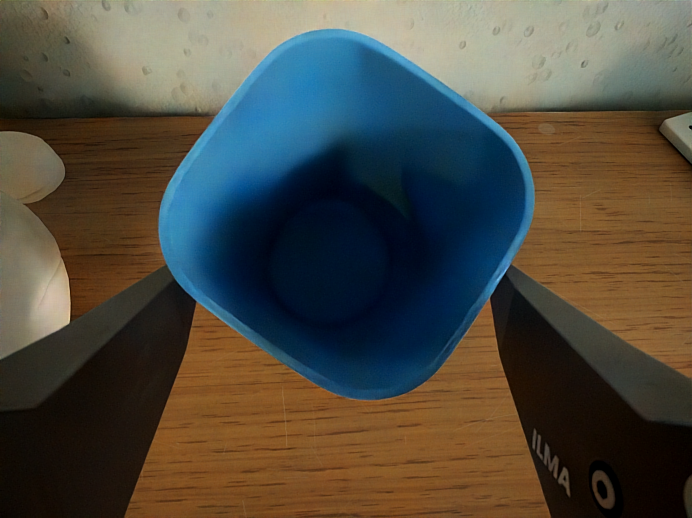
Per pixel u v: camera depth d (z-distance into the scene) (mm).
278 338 116
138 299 102
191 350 245
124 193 291
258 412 232
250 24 298
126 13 288
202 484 215
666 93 361
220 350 246
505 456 227
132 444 100
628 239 291
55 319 207
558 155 321
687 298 273
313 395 237
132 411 99
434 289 142
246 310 123
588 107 366
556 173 313
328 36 112
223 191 130
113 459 94
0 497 68
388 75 118
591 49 327
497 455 227
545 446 101
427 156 139
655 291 274
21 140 229
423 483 220
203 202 122
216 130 108
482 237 129
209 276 122
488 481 221
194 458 220
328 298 203
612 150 326
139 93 331
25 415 71
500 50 323
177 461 219
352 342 160
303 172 175
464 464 224
